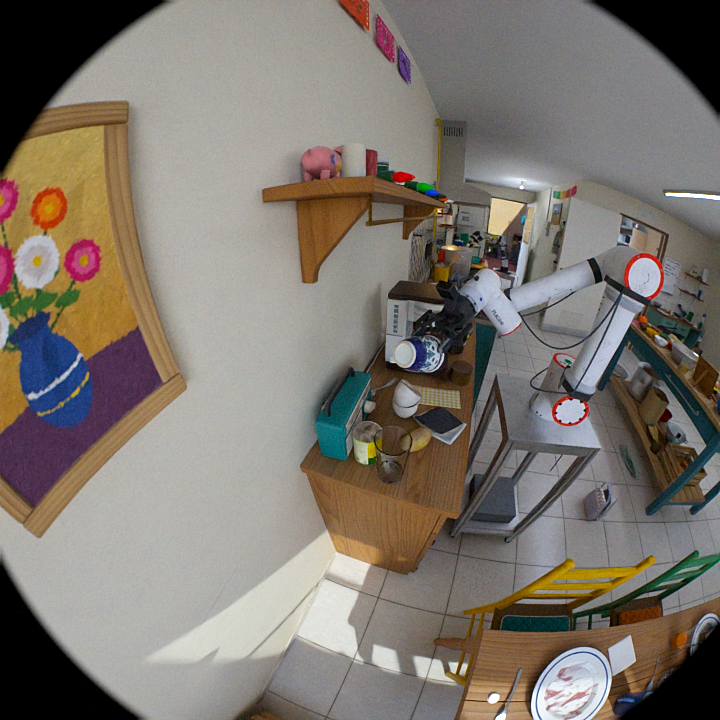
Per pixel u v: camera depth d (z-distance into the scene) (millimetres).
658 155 778
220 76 171
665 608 504
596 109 705
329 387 783
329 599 974
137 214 178
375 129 643
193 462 330
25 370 89
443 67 782
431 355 559
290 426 606
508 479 1311
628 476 1420
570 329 3462
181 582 282
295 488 676
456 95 1107
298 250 492
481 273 655
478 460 1724
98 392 171
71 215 101
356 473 667
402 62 616
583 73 456
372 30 380
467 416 850
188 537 313
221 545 392
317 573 967
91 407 163
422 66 798
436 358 577
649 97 336
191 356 309
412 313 938
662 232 2107
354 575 1093
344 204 413
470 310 613
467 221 4722
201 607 315
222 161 255
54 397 121
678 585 343
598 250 2698
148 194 180
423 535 723
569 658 270
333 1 206
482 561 1129
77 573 111
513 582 998
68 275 118
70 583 95
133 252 178
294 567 729
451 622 865
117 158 116
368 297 948
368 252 852
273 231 406
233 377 399
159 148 164
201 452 346
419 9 351
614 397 2251
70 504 132
